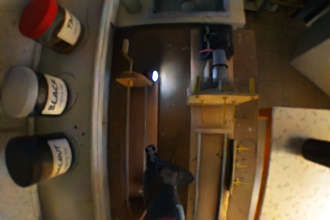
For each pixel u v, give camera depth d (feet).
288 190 1.613
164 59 1.918
